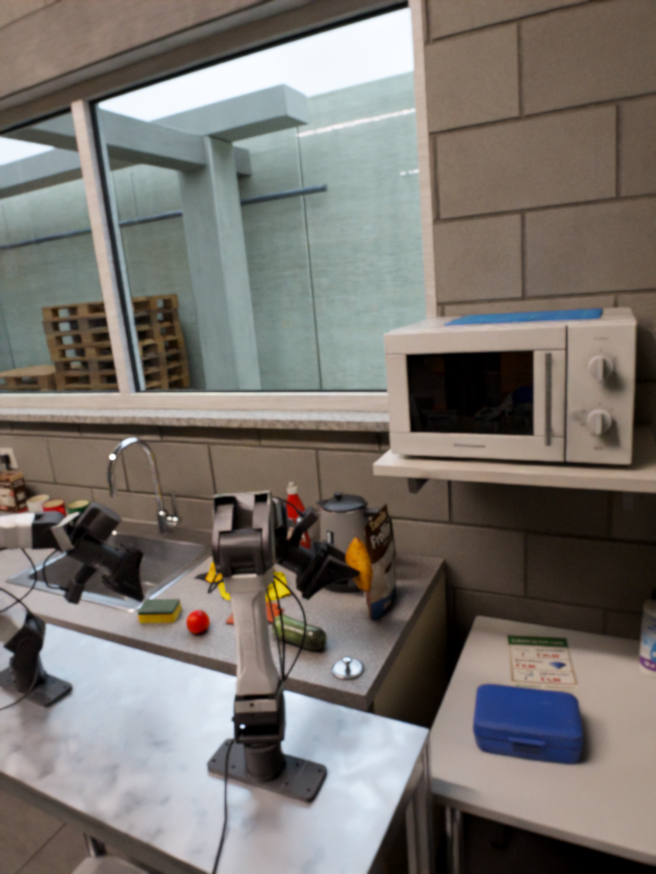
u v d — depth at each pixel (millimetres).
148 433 2022
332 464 1731
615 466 1077
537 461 1147
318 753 980
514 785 1069
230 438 1874
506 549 1566
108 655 1312
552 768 1097
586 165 1249
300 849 809
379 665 1204
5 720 1123
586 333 1011
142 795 923
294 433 1761
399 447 1225
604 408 1030
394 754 963
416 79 1428
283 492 1838
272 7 1491
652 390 1310
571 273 1320
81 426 2164
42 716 1127
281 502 1157
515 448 1119
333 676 1183
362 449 1675
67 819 935
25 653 1168
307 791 894
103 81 1823
